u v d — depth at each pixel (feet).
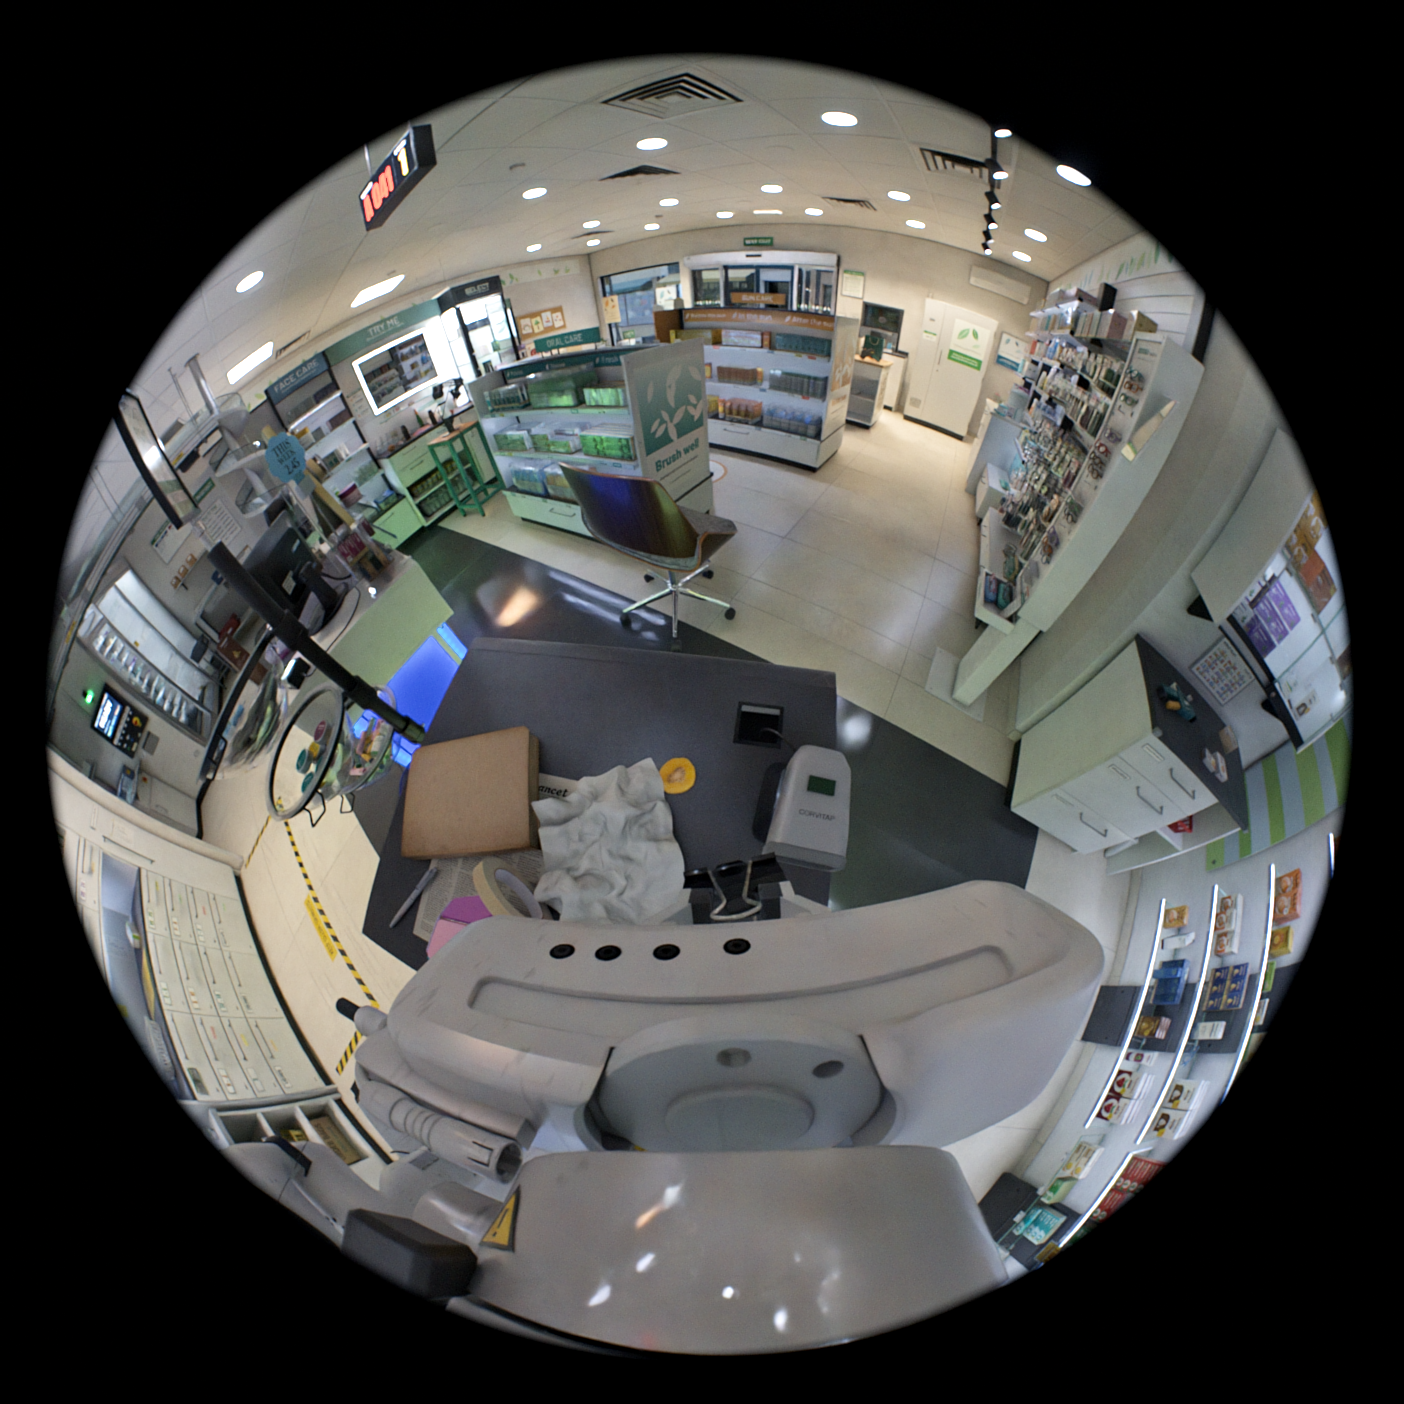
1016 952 0.196
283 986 2.899
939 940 0.254
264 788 5.074
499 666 1.993
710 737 1.703
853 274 8.569
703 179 3.366
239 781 5.166
